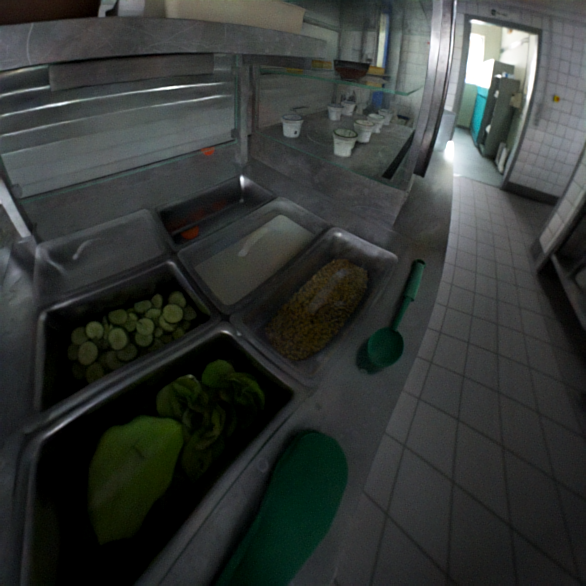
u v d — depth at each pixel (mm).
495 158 2688
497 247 1067
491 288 747
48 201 354
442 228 436
